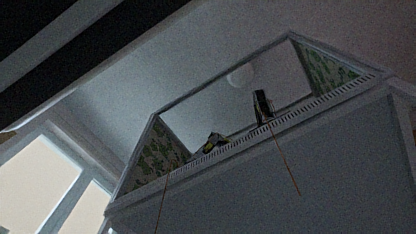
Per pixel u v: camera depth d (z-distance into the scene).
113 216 0.993
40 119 2.164
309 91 2.428
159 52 2.208
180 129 2.667
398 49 2.207
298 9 2.020
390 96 0.713
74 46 0.418
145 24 0.399
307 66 1.689
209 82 1.759
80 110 2.530
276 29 2.105
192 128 2.661
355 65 0.837
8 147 1.811
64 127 2.296
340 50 0.981
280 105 2.513
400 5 2.012
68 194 2.175
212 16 2.046
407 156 0.825
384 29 2.112
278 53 2.220
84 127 2.604
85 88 2.395
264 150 0.805
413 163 0.840
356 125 0.792
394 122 0.778
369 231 1.106
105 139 2.735
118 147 2.798
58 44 0.375
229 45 2.179
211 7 2.008
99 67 0.461
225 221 1.061
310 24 2.084
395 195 0.976
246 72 2.254
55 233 1.902
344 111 0.726
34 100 0.473
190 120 2.605
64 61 0.432
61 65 0.436
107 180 2.674
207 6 2.004
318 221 1.066
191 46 2.181
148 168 1.515
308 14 2.041
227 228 1.088
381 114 0.770
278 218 1.052
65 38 0.369
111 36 0.409
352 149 0.846
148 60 2.248
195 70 2.304
